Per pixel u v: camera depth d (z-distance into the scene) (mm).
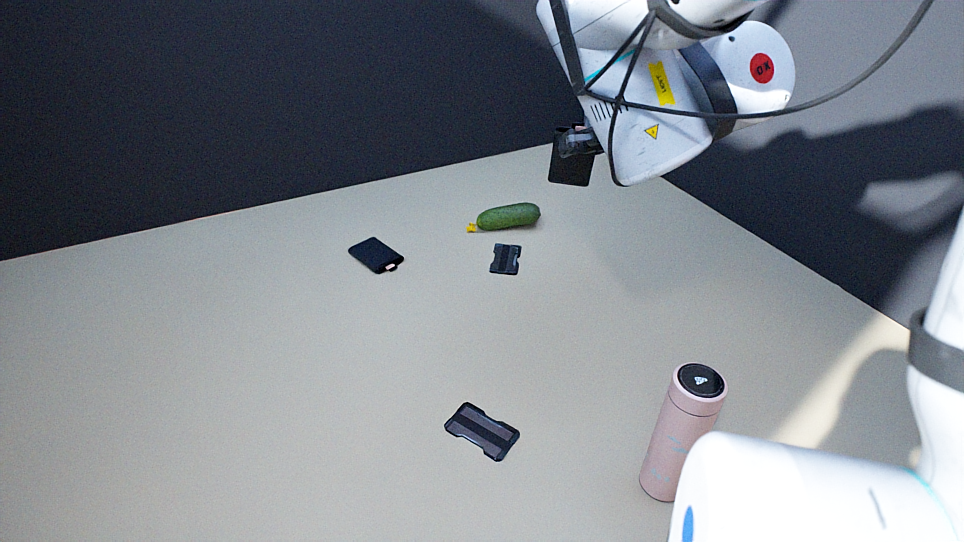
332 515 701
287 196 1327
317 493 724
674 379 618
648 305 1033
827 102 1008
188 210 1238
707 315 1012
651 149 527
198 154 1182
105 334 957
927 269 933
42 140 1041
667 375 894
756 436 802
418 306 1024
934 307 268
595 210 1305
